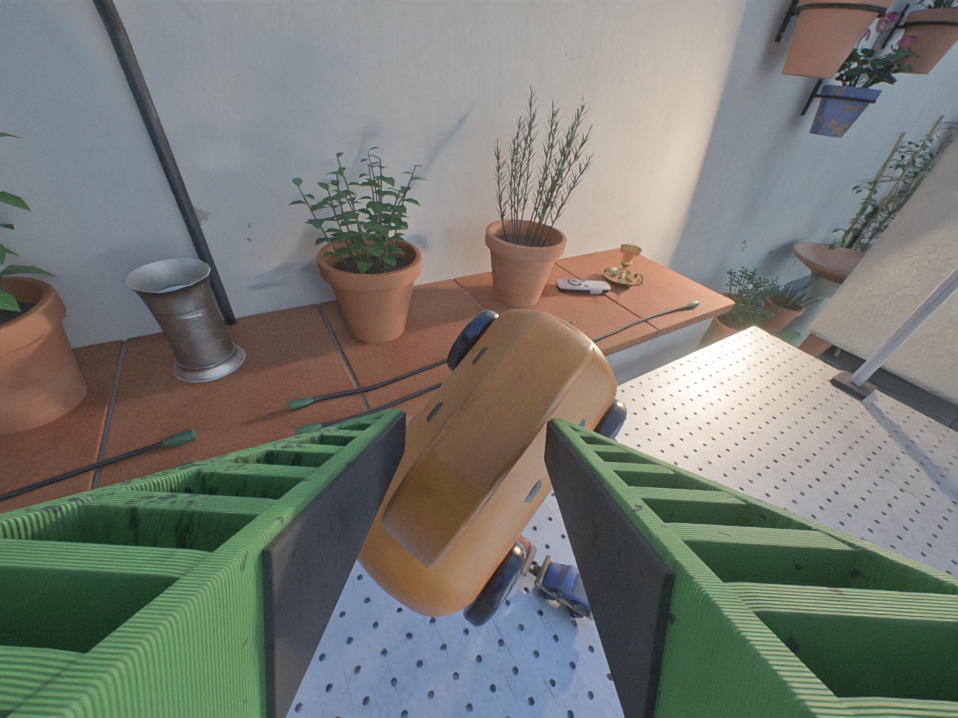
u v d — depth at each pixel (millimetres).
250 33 449
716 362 776
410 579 101
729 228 1319
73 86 404
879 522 512
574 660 361
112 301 528
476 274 840
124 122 438
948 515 531
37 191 433
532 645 367
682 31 754
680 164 983
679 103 860
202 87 454
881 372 2112
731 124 996
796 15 863
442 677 342
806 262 1481
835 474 571
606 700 340
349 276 504
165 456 415
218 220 538
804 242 1631
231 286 597
